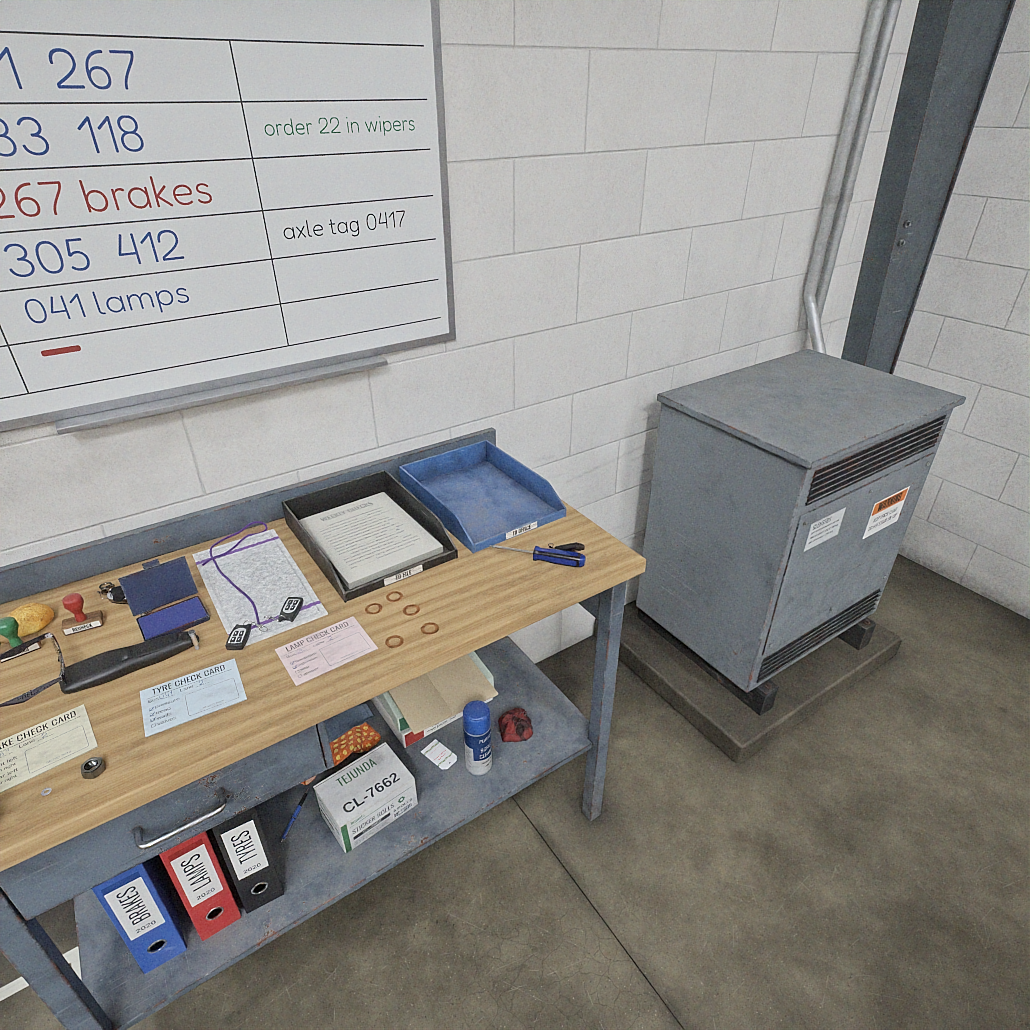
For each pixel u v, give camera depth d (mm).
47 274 1114
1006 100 2185
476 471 1722
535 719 1799
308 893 1416
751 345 2279
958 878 1756
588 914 1682
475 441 1760
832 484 1723
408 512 1557
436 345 1601
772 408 1853
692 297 2014
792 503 1681
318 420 1518
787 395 1930
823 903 1703
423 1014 1506
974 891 1728
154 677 1130
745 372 2088
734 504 1845
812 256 2214
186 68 1095
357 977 1569
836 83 1947
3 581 1278
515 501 1595
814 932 1645
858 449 1720
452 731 1767
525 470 1623
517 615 1255
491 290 1617
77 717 1057
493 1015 1503
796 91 1876
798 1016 1499
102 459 1305
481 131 1429
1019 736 2134
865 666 2288
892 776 2012
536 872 1772
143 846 990
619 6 1477
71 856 973
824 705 2242
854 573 2071
